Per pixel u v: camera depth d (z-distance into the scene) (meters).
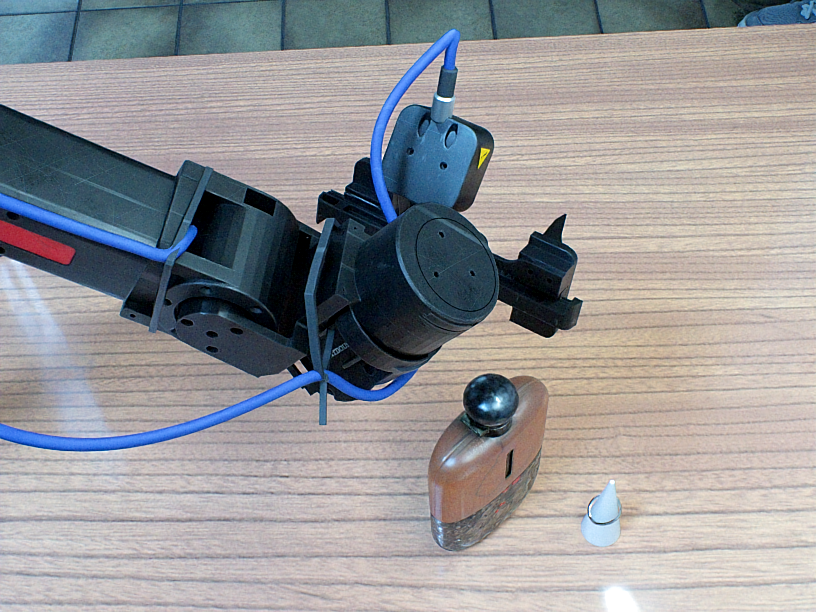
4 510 0.832
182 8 2.257
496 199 0.987
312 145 1.031
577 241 0.957
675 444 0.844
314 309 0.528
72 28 2.232
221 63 1.097
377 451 0.850
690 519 0.810
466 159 0.571
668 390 0.871
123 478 0.844
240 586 0.793
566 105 1.049
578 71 1.074
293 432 0.861
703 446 0.843
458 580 0.790
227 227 0.536
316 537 0.812
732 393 0.868
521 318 0.665
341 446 0.853
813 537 0.799
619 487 0.826
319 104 1.061
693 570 0.788
